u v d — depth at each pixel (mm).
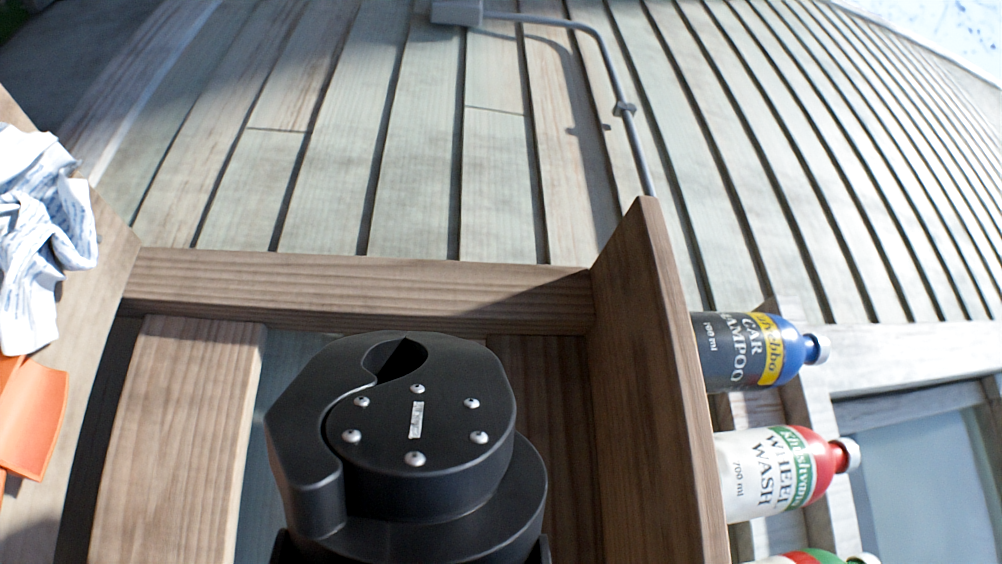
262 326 383
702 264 567
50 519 224
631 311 317
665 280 280
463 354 141
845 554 331
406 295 378
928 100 1086
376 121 635
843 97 926
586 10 899
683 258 573
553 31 829
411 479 76
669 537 229
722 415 454
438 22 749
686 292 544
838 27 1209
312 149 582
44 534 215
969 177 869
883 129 892
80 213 236
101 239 303
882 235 662
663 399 259
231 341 369
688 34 928
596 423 371
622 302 335
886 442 587
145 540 271
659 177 647
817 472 274
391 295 376
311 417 92
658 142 694
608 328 361
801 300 562
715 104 776
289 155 582
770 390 457
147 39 669
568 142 654
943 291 622
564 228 565
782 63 937
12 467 170
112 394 385
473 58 734
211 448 319
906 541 499
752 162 705
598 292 390
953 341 529
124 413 318
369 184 573
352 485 79
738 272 571
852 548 334
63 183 221
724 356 318
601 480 346
